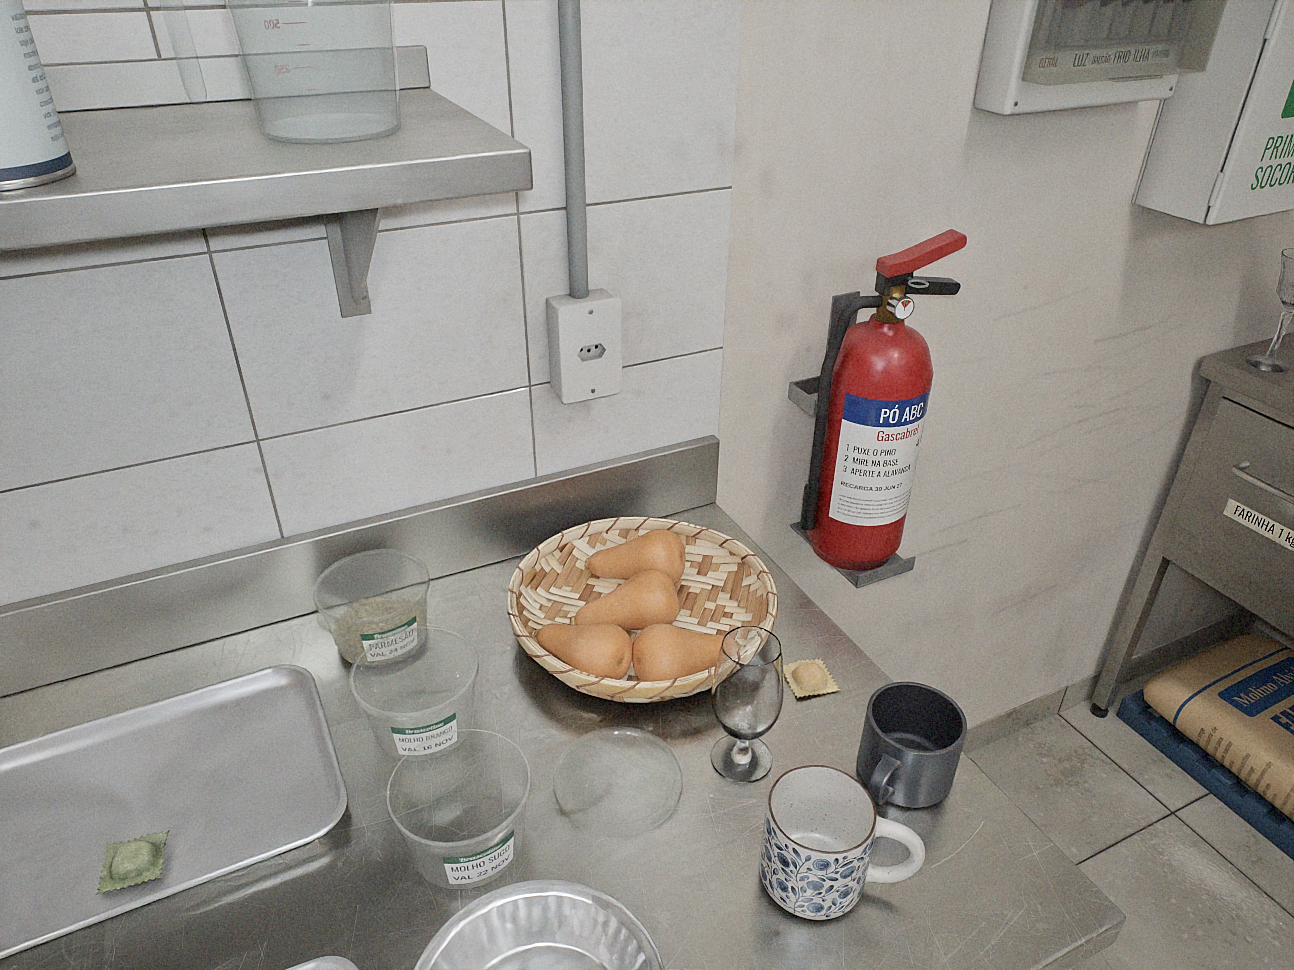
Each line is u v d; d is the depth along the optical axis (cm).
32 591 92.1
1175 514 179.9
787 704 93.9
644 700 90.9
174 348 86.9
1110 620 201.3
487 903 70.7
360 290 85.0
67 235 54.2
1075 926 73.7
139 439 89.5
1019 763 199.0
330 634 102.4
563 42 87.3
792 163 108.1
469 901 75.1
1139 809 189.0
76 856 78.2
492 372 103.1
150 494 92.7
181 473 93.0
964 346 136.9
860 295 122.9
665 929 73.2
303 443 97.2
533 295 100.7
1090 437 163.3
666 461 118.0
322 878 76.8
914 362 112.8
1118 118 128.0
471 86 87.2
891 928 73.4
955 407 142.9
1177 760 198.1
